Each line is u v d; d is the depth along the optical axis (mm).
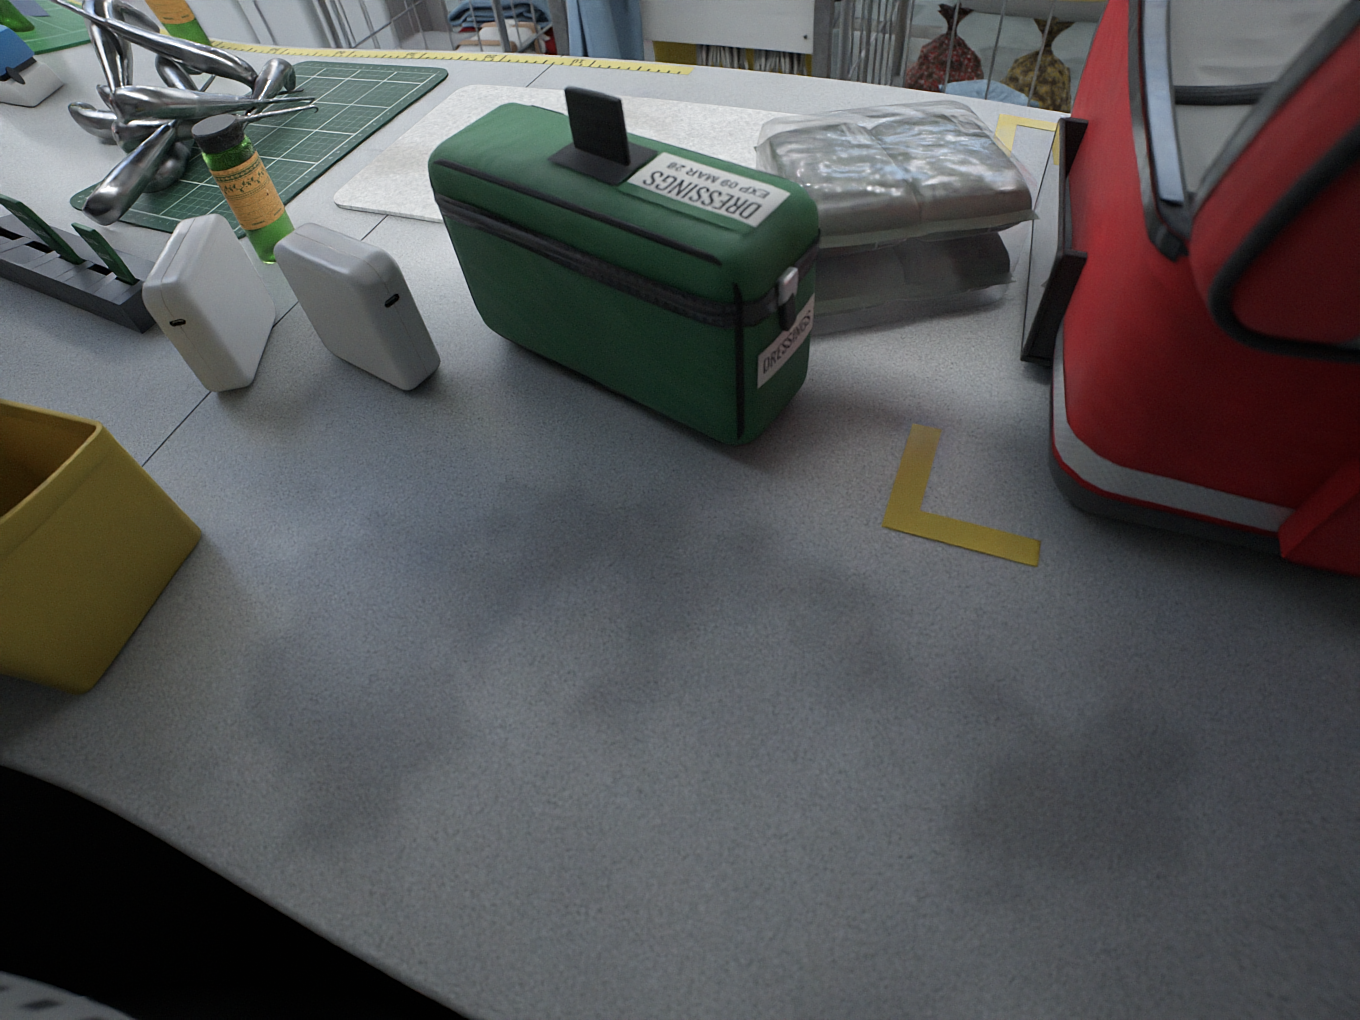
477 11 2163
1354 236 155
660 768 290
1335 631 298
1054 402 339
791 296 311
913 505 353
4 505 388
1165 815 262
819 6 1624
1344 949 238
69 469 298
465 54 719
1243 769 269
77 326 503
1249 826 257
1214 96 355
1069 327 334
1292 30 413
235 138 454
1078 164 404
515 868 272
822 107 590
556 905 263
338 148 615
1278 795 263
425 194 550
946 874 259
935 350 415
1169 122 259
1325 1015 229
